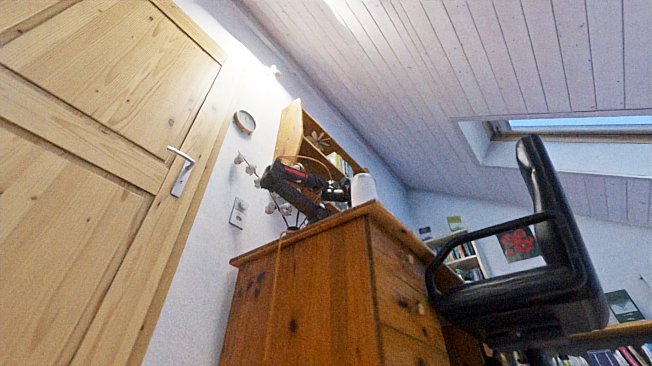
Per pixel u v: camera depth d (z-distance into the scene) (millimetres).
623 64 1429
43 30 1047
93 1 1269
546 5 1368
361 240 912
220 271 1241
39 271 776
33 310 737
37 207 828
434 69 2035
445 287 1437
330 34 2233
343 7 1950
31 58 978
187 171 1276
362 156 3317
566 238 892
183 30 1677
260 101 2068
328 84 2849
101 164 1011
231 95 1775
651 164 1964
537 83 1743
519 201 3019
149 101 1283
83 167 972
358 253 892
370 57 2239
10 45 944
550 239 970
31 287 751
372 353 702
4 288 714
